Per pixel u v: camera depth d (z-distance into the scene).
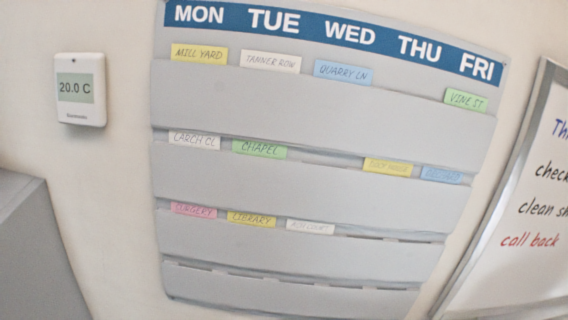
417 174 0.376
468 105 0.330
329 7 0.297
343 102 0.334
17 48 0.318
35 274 0.377
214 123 0.350
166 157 0.370
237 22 0.306
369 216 0.397
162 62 0.320
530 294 0.482
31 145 0.384
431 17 0.298
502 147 0.360
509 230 0.405
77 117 0.342
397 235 0.418
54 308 0.422
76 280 0.507
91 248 0.466
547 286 0.475
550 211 0.389
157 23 0.307
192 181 0.384
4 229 0.308
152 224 0.433
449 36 0.300
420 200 0.385
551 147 0.341
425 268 0.438
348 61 0.321
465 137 0.344
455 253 0.441
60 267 0.452
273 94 0.333
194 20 0.306
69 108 0.337
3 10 0.291
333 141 0.354
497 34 0.297
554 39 0.287
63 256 0.464
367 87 0.326
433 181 0.376
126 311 0.539
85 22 0.309
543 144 0.340
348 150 0.358
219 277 0.456
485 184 0.386
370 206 0.390
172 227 0.417
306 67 0.326
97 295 0.526
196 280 0.462
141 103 0.354
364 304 0.475
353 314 0.487
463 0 0.285
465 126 0.338
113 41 0.321
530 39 0.293
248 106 0.340
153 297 0.509
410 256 0.427
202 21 0.306
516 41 0.297
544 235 0.411
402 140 0.350
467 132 0.341
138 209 0.423
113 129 0.370
